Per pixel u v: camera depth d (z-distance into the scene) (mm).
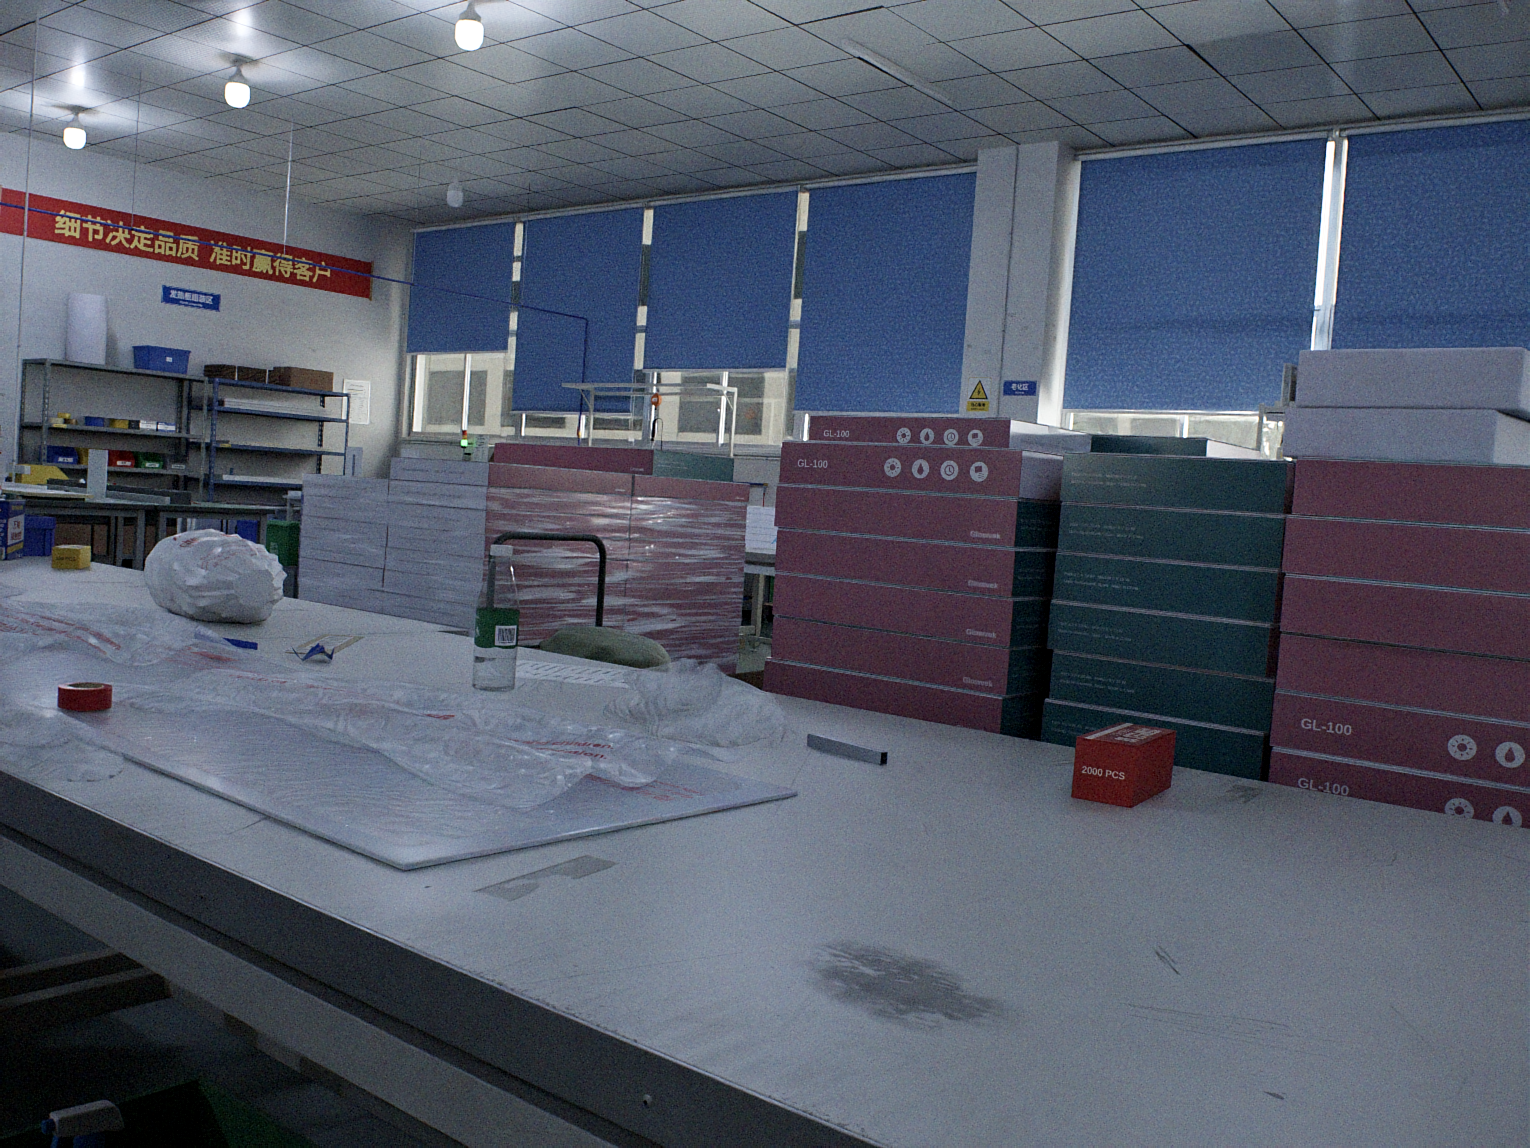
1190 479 2161
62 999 2097
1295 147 8695
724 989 856
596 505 4876
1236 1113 719
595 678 2204
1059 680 2307
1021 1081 745
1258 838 1380
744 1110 712
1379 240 8377
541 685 2093
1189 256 9143
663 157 10775
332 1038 970
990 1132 680
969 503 2352
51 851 1288
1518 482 1753
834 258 10979
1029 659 2364
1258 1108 727
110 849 1149
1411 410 1878
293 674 1938
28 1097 2105
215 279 12843
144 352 12035
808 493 2567
